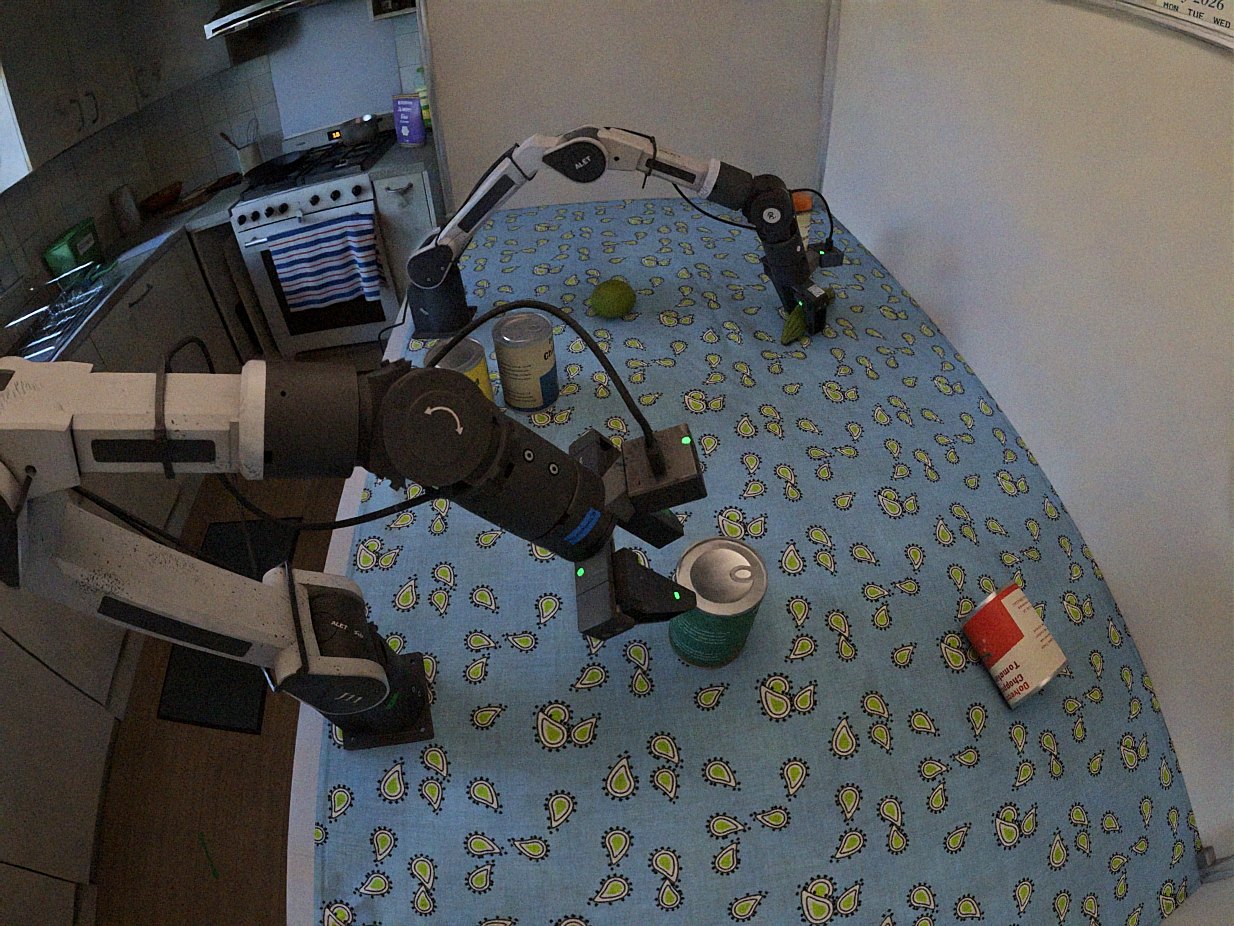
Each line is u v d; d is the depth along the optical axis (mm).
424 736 437
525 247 1075
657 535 426
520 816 392
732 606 413
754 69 1019
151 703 1232
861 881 328
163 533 301
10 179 907
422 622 524
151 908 760
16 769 618
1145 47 266
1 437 135
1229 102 193
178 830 964
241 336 2099
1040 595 496
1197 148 257
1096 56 343
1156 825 266
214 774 1114
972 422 695
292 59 1713
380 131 2004
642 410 727
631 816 392
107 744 1005
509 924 323
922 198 827
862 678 463
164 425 190
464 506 305
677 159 652
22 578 158
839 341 828
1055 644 386
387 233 1835
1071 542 539
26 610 834
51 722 808
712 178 656
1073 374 545
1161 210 338
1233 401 286
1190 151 268
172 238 1555
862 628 500
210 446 211
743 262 1008
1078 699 400
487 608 536
